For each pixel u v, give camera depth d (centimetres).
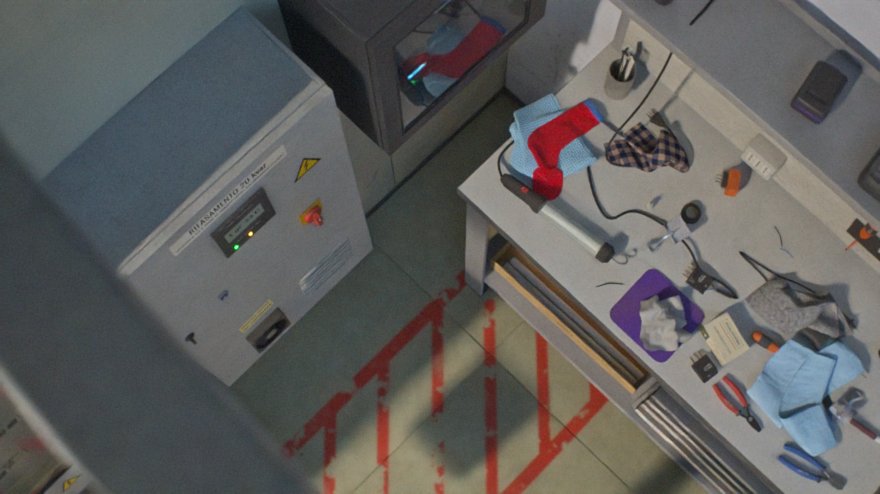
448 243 345.5
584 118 261.8
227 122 182.4
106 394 23.5
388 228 347.1
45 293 24.4
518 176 256.7
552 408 326.9
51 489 222.3
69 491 232.8
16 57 149.7
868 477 231.5
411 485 318.5
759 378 236.7
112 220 176.0
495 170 257.2
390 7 179.1
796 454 232.6
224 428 23.3
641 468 320.4
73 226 26.1
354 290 339.8
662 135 255.2
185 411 23.4
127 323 24.1
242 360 259.1
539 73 329.4
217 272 204.0
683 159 255.0
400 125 214.5
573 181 256.3
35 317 24.1
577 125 261.1
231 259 205.0
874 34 189.8
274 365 331.1
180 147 180.8
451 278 341.4
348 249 260.2
